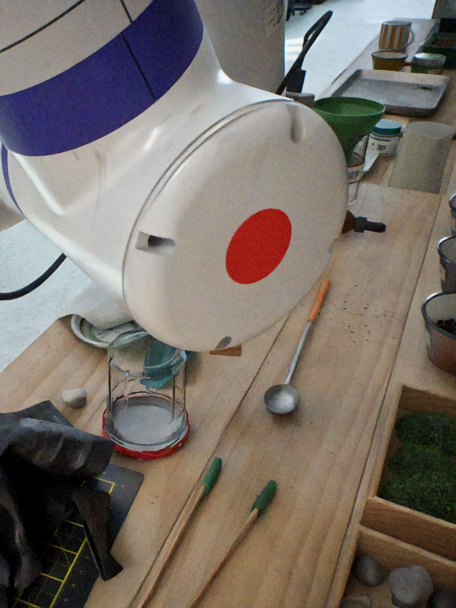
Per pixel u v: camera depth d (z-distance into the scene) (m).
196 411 0.619
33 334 2.306
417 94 1.695
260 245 0.223
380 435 0.584
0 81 0.193
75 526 0.509
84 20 0.179
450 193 1.164
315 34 0.390
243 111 0.198
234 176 0.201
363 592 0.451
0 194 0.319
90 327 0.729
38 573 0.459
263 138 0.199
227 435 0.591
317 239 0.237
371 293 0.784
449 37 2.054
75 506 0.453
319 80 5.096
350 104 0.980
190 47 0.205
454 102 1.629
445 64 1.919
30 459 0.466
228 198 0.205
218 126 0.195
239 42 0.350
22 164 0.233
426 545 0.480
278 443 0.580
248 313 0.240
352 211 0.980
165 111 0.204
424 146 1.076
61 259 0.351
